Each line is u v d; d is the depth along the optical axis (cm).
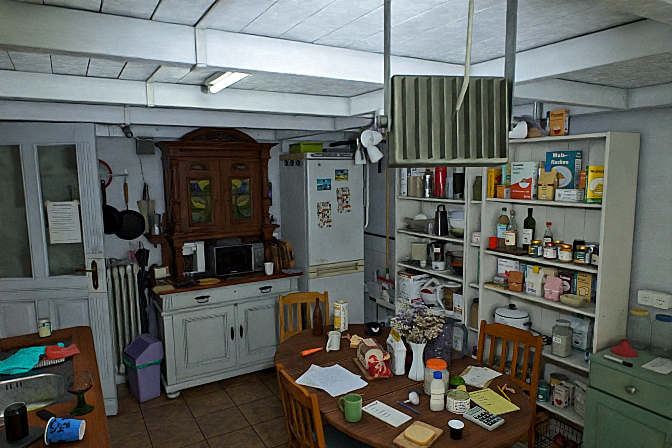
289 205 438.6
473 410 203.5
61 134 317.4
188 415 347.3
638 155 244.0
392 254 441.4
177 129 401.6
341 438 233.9
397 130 61.7
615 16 122.9
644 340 251.1
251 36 133.7
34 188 319.6
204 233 394.4
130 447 307.9
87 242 328.7
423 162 62.5
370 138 248.5
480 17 121.5
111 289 390.4
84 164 321.5
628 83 221.9
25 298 328.0
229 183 401.9
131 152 387.5
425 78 62.0
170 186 377.8
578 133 274.2
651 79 212.3
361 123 318.6
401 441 182.5
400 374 243.3
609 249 239.2
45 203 323.2
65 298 331.2
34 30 107.3
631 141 239.1
